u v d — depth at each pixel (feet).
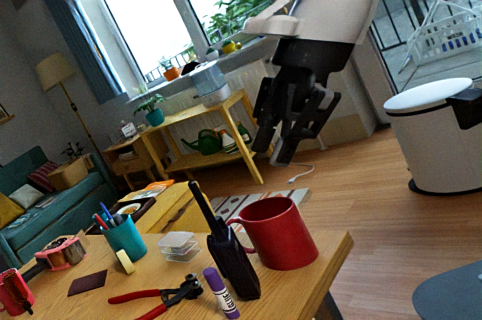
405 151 5.407
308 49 1.434
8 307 3.132
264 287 1.954
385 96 7.563
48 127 14.404
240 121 8.644
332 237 2.033
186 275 2.283
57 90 13.969
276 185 7.895
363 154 7.257
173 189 6.763
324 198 6.614
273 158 1.606
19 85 14.045
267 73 8.122
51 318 2.797
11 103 13.764
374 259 4.869
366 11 1.367
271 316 1.764
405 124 5.174
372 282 4.575
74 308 2.752
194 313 2.046
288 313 1.730
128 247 2.880
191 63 9.818
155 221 5.952
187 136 10.350
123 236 2.864
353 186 6.500
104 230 2.923
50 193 12.157
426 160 5.182
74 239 3.488
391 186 5.990
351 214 5.876
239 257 1.838
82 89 12.978
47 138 14.308
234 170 9.729
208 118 9.629
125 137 10.889
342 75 7.553
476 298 2.797
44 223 10.335
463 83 4.831
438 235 4.695
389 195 5.824
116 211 7.166
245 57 8.650
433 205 5.180
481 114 4.726
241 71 8.468
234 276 1.879
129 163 10.795
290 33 1.385
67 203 10.804
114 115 12.491
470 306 2.769
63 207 10.714
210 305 2.038
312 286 1.801
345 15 1.359
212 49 9.327
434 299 2.960
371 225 5.443
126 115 12.107
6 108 13.632
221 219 1.939
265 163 9.147
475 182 4.961
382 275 4.591
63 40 12.483
